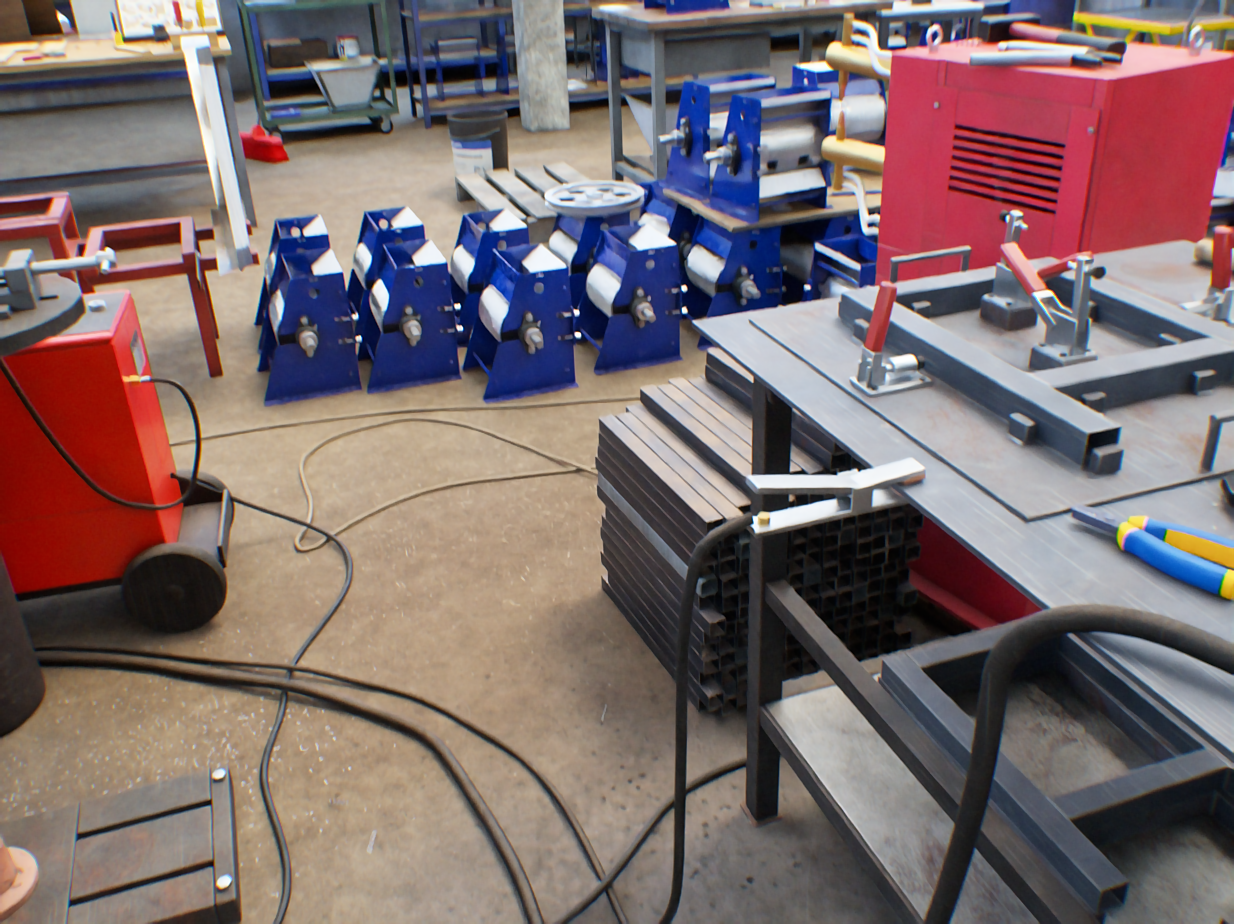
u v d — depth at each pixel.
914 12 4.922
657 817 1.767
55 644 2.267
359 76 6.955
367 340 3.600
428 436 3.091
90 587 2.267
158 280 4.490
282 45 8.442
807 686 1.696
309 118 6.846
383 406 3.286
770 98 3.495
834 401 1.219
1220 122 1.796
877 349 1.203
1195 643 0.775
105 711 2.089
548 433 3.075
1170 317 1.281
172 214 5.443
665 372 3.426
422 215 5.236
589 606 2.325
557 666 2.150
